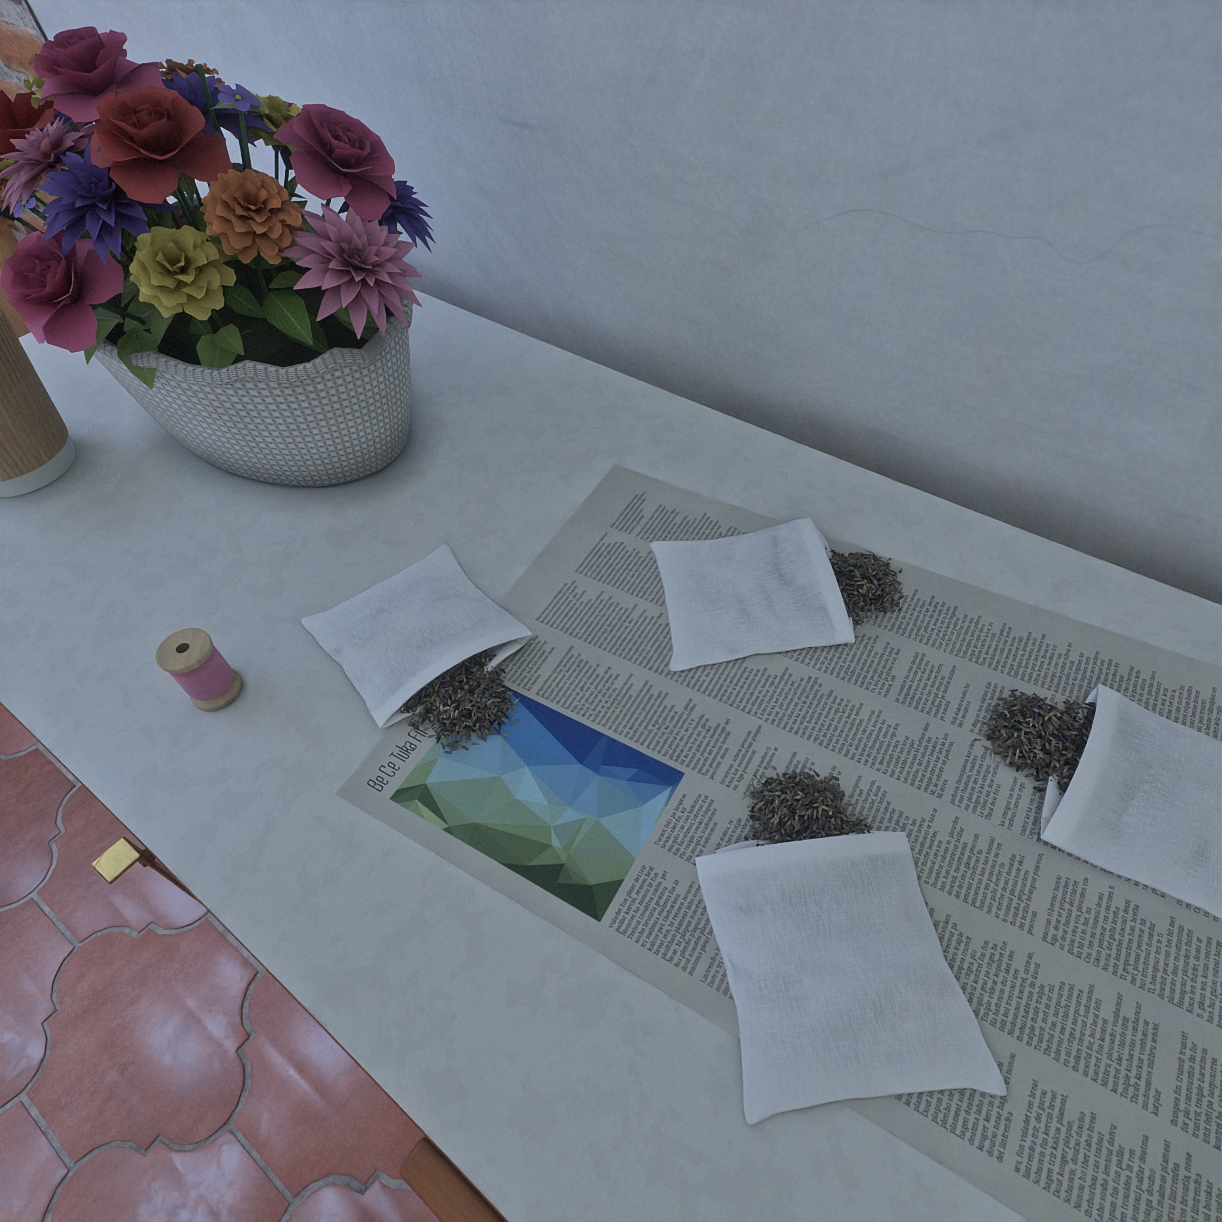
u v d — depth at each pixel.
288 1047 1.086
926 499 0.534
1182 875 0.367
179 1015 1.121
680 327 0.646
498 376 0.654
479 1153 0.321
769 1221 0.303
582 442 0.595
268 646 0.490
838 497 0.541
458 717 0.436
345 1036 0.350
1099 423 0.492
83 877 1.256
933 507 0.529
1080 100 0.398
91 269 0.451
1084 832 0.377
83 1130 1.044
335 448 0.537
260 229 0.426
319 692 0.466
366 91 0.694
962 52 0.414
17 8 0.957
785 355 0.600
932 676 0.447
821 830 0.386
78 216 0.438
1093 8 0.375
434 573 0.515
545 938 0.370
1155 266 0.423
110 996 1.143
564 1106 0.329
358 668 0.469
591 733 0.437
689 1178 0.312
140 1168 1.014
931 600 0.480
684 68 0.507
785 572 0.487
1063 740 0.406
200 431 0.541
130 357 0.488
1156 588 0.476
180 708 0.465
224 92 0.471
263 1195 0.987
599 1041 0.343
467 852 0.398
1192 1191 0.302
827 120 0.474
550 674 0.463
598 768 0.423
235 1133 1.032
